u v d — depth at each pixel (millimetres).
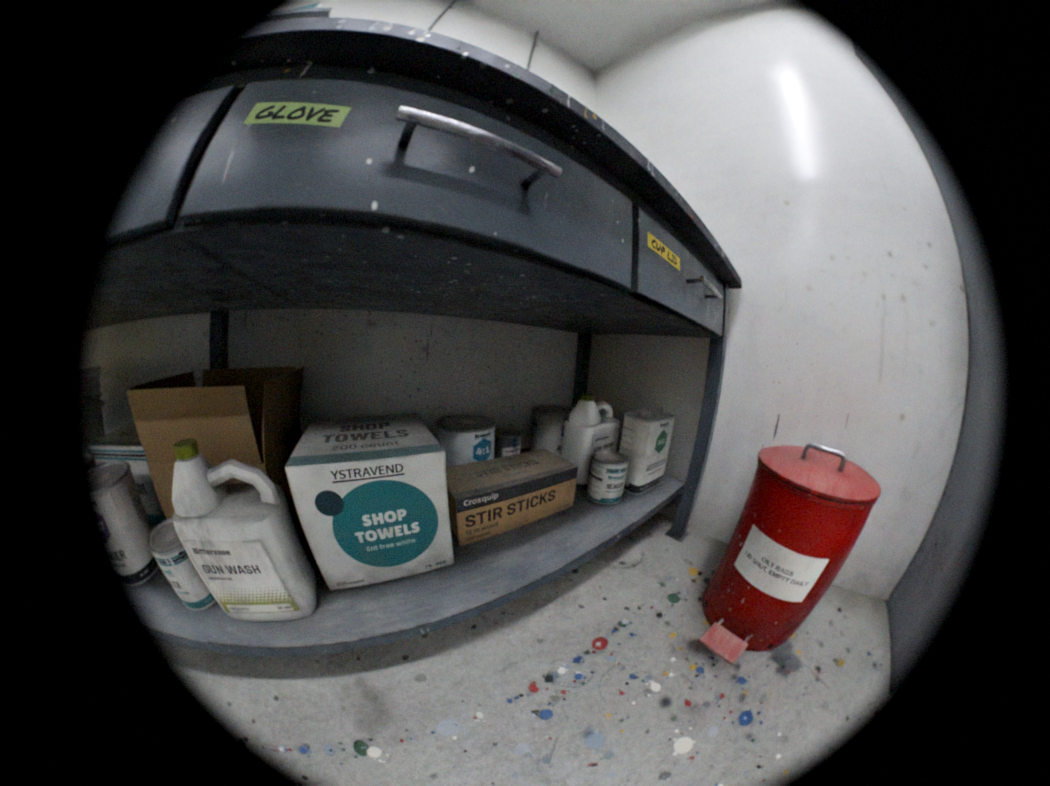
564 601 520
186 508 95
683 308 439
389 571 330
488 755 133
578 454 761
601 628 435
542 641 401
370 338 676
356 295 391
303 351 552
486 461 622
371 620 241
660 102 702
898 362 270
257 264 157
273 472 300
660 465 757
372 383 701
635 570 625
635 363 1022
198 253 79
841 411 429
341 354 628
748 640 289
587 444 747
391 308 572
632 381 1037
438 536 383
